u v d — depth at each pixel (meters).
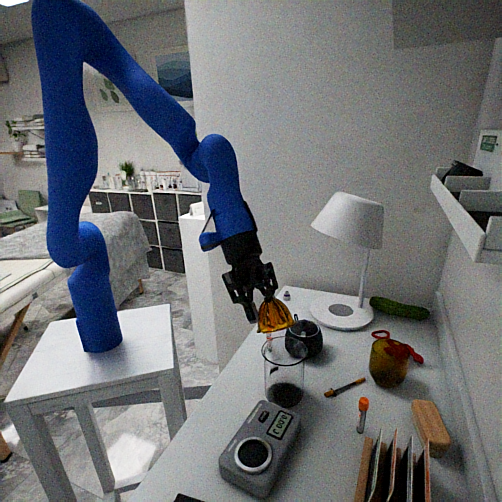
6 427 1.666
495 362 0.483
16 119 3.608
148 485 0.500
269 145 1.031
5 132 4.126
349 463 0.525
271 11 0.888
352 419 0.605
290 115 0.972
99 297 0.761
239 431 0.546
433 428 0.535
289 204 1.081
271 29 0.905
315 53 0.885
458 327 0.711
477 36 0.636
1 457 1.469
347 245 1.057
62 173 0.606
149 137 3.324
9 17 2.834
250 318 0.568
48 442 0.750
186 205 3.101
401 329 0.877
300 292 1.096
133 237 2.698
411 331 0.867
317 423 0.599
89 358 0.787
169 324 0.922
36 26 0.501
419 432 0.560
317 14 0.850
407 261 1.002
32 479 1.407
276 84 0.954
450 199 0.523
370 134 0.908
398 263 1.015
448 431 0.576
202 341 2.069
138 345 0.832
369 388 0.678
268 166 1.059
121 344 0.838
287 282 1.200
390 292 1.061
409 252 0.989
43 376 0.731
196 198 3.030
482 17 0.528
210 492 0.487
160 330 0.894
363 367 0.739
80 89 0.550
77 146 0.592
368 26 0.818
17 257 1.827
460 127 0.823
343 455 0.538
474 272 0.650
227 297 1.341
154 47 2.940
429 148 0.867
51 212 0.653
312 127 0.961
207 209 1.214
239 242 0.577
